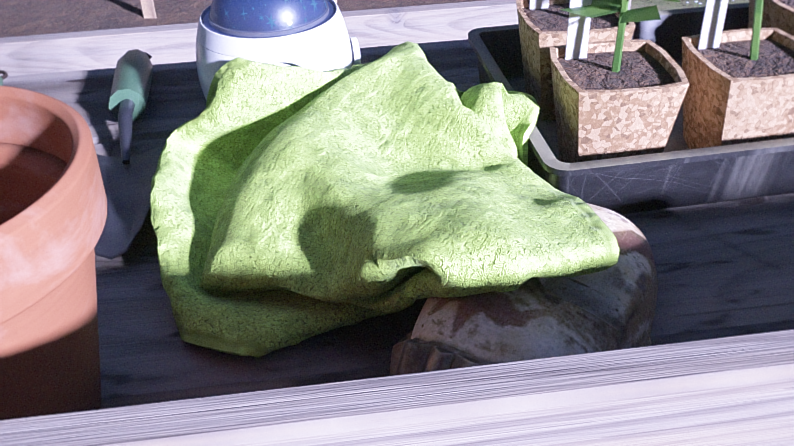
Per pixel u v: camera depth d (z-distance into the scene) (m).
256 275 0.439
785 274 0.477
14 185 0.395
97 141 0.635
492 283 0.367
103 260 0.508
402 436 0.246
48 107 0.366
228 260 0.445
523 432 0.252
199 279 0.468
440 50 0.747
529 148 0.553
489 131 0.503
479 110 0.522
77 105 0.681
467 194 0.421
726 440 0.266
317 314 0.437
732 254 0.494
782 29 0.613
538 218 0.410
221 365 0.432
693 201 0.531
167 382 0.423
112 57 1.950
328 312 0.439
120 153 0.615
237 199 0.477
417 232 0.390
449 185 0.437
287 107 0.557
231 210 0.473
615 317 0.392
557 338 0.366
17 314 0.303
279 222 0.453
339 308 0.442
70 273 0.320
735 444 0.268
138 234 0.531
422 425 0.244
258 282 0.440
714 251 0.497
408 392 0.249
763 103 0.522
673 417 0.257
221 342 0.427
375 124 0.522
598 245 0.388
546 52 0.588
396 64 0.558
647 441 0.261
